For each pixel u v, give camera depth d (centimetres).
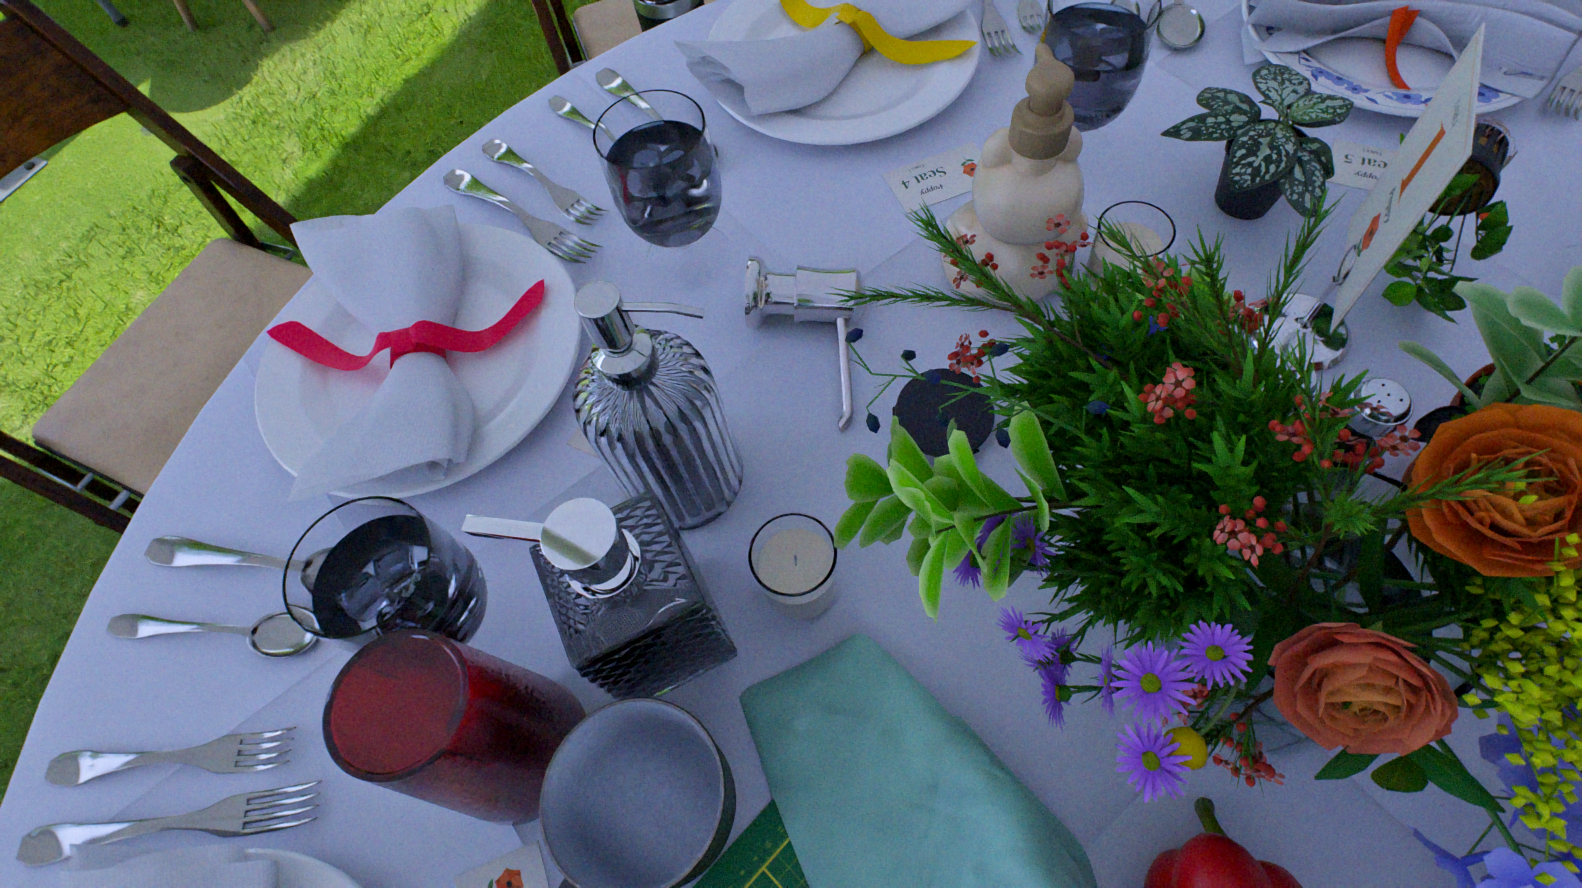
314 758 52.3
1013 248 57.7
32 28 94.5
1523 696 27.1
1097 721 49.4
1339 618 32.6
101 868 46.5
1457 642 38.1
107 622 57.9
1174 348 41.3
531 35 206.9
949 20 77.8
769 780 48.9
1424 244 54.8
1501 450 30.9
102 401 104.7
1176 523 33.8
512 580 56.8
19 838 51.5
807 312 61.9
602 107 79.0
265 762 52.4
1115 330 36.8
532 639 54.7
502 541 58.3
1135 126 71.9
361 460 55.0
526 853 48.5
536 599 56.0
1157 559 35.8
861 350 63.3
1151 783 32.5
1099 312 36.7
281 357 65.3
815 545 51.4
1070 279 38.9
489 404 63.0
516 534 39.3
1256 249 64.6
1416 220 44.1
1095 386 37.0
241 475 62.7
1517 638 31.6
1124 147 70.9
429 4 215.7
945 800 44.0
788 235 69.4
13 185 195.9
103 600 58.8
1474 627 34.9
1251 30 73.3
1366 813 45.9
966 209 59.9
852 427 60.2
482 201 74.4
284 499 61.4
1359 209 55.7
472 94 198.1
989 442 58.7
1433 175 43.8
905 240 68.1
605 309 40.8
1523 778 30.8
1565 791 29.1
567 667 53.6
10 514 152.8
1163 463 36.0
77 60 96.8
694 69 74.0
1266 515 35.2
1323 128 70.0
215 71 211.0
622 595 41.7
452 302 65.8
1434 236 53.9
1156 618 35.7
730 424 61.2
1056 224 39.8
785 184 72.2
